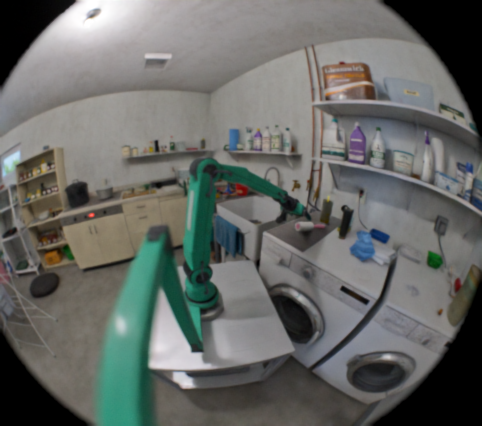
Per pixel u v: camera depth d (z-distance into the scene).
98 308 1.089
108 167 1.865
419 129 0.398
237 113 1.898
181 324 0.290
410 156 0.426
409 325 0.201
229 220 1.409
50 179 1.313
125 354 0.057
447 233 0.304
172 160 2.388
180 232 2.178
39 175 1.047
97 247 1.561
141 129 1.967
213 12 0.476
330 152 0.868
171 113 2.123
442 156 0.260
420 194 0.510
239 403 0.480
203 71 1.482
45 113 0.897
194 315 0.482
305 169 1.310
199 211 0.432
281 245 0.794
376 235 0.711
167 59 1.022
